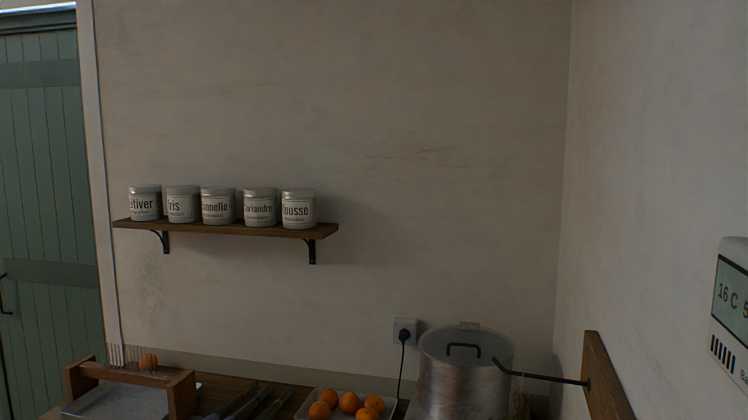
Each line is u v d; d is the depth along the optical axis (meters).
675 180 0.515
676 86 0.521
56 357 2.354
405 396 1.783
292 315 1.840
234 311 1.899
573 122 1.341
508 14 1.493
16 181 2.238
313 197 1.643
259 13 1.682
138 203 1.764
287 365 1.881
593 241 0.977
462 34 1.534
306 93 1.687
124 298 2.019
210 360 1.964
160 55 1.799
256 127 1.752
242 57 1.722
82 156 2.123
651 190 0.600
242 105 1.752
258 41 1.699
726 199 0.392
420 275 1.695
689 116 0.480
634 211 0.676
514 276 1.618
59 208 2.200
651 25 0.620
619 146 0.782
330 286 1.783
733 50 0.386
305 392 1.820
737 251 0.321
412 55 1.582
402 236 1.688
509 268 1.617
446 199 1.631
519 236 1.593
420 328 1.726
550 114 1.510
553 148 1.524
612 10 0.864
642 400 0.594
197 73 1.774
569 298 1.280
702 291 0.432
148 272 1.968
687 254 0.473
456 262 1.657
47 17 1.998
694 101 0.468
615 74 0.828
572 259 1.259
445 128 1.594
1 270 2.351
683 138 0.495
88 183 2.140
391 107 1.625
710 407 0.401
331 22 1.627
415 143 1.625
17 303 2.360
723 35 0.405
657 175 0.578
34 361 2.396
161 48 1.793
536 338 1.633
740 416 0.349
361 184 1.693
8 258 2.324
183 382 1.613
